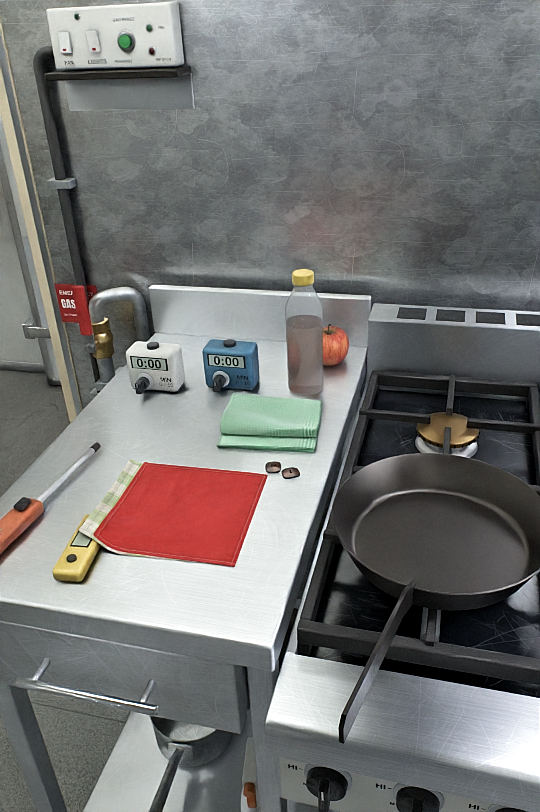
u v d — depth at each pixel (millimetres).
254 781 1068
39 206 1447
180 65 1239
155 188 1365
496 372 1246
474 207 1232
